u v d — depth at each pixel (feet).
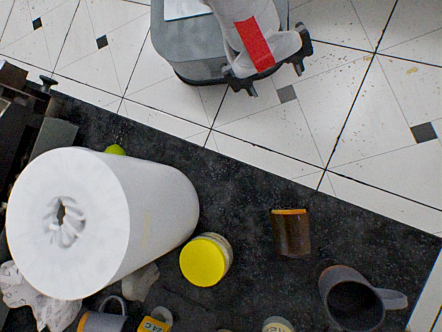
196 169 2.577
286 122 4.269
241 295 2.355
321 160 4.067
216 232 2.468
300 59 1.797
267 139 4.338
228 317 2.374
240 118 4.503
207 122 4.676
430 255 1.967
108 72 5.408
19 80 2.688
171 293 2.554
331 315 1.829
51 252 1.532
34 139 2.551
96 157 1.494
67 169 1.549
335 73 4.105
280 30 1.571
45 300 2.518
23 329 3.060
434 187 3.609
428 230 3.592
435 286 3.520
